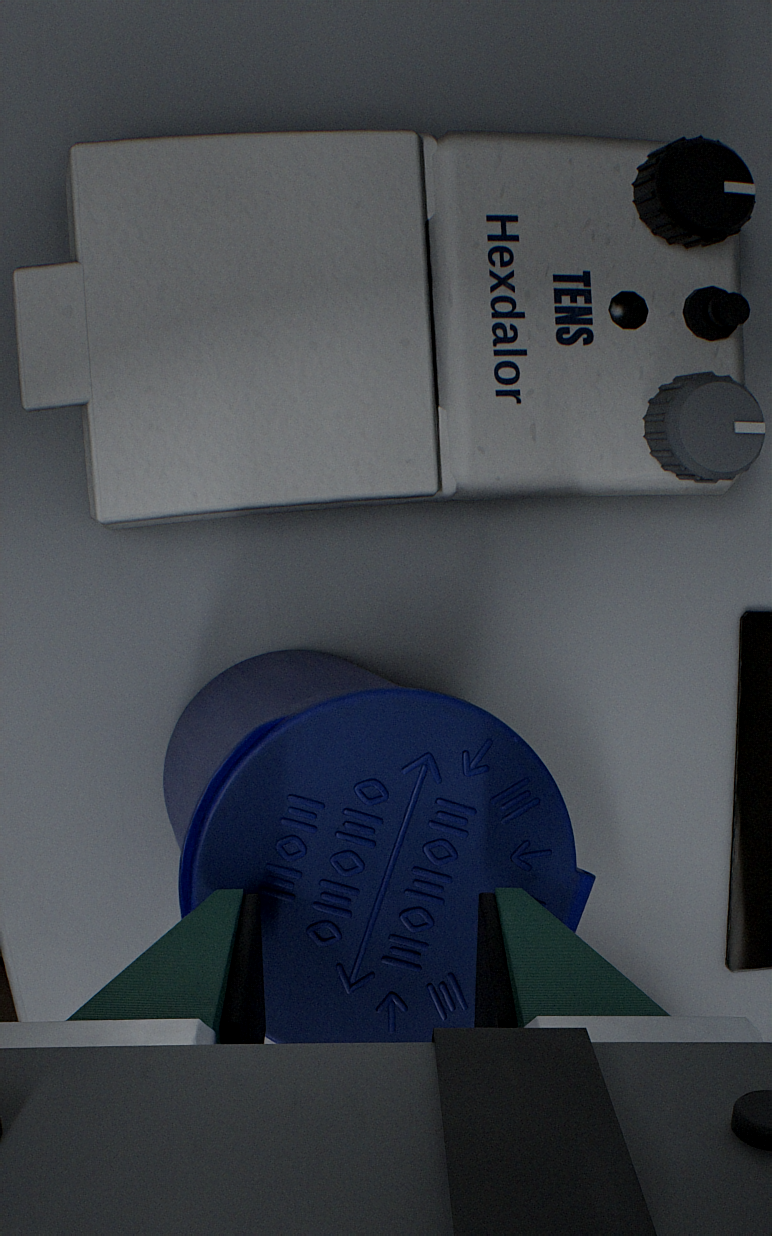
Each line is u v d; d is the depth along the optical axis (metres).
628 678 0.270
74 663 0.241
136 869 0.260
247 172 0.189
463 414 0.217
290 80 0.204
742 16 0.216
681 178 0.193
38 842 0.253
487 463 0.221
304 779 0.183
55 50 0.192
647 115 0.221
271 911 0.189
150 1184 0.100
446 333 0.212
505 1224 0.089
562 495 0.231
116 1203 0.098
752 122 0.226
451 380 0.215
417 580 0.251
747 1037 0.133
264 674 0.227
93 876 0.259
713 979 0.303
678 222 0.198
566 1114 0.103
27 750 0.245
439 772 0.187
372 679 0.210
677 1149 0.105
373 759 0.184
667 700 0.274
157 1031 0.132
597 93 0.217
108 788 0.253
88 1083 0.111
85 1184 0.100
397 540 0.247
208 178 0.188
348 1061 0.114
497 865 0.195
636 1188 0.094
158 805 0.256
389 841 0.190
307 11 0.199
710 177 0.194
